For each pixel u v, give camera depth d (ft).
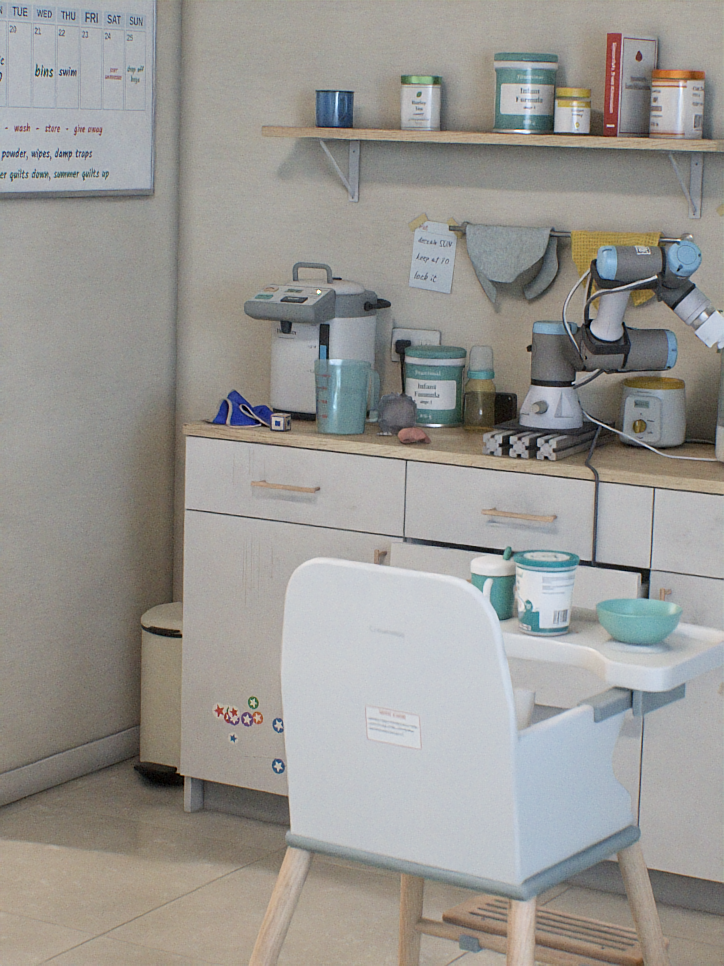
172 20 17.437
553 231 16.007
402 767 9.876
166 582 18.126
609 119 15.319
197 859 15.513
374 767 9.961
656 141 15.039
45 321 16.481
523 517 14.704
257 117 17.311
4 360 16.129
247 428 15.892
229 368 17.702
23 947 13.800
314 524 15.646
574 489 14.640
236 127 17.414
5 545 16.347
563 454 14.900
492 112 16.332
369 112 16.828
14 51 15.823
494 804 9.660
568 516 14.683
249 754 16.138
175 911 14.495
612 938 11.154
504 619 11.436
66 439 16.832
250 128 17.353
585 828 10.160
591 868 15.138
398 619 9.676
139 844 15.794
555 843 9.934
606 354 14.408
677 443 15.468
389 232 16.862
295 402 16.360
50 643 16.914
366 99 16.827
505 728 9.524
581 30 15.920
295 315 15.939
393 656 9.743
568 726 9.918
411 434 15.354
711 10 15.435
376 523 15.400
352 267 17.052
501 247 16.181
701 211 15.637
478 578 11.397
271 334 16.504
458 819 9.785
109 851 15.628
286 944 13.974
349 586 9.772
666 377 15.680
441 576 9.516
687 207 15.684
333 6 16.874
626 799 10.477
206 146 17.568
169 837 15.965
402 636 9.688
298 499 15.686
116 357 17.258
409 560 15.097
